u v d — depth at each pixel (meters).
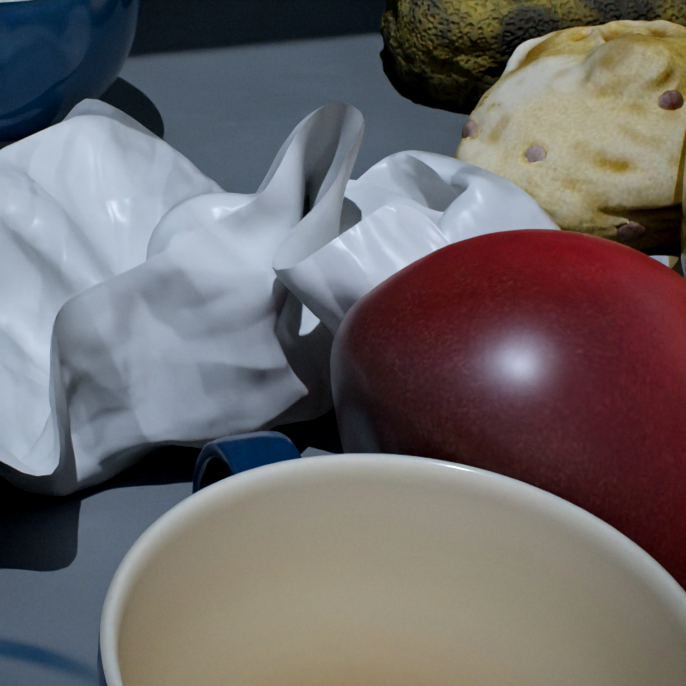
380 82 0.633
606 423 0.346
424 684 0.360
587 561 0.339
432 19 0.601
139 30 0.653
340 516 0.351
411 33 0.609
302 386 0.447
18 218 0.460
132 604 0.320
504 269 0.360
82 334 0.424
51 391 0.409
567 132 0.541
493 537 0.349
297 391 0.445
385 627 0.359
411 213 0.425
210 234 0.431
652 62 0.542
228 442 0.363
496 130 0.554
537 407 0.345
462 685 0.358
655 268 0.372
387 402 0.356
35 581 0.419
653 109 0.541
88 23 0.514
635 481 0.346
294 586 0.354
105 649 0.301
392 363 0.356
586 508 0.345
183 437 0.438
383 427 0.359
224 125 0.601
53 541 0.430
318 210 0.434
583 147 0.538
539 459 0.344
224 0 0.678
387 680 0.361
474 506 0.348
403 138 0.602
